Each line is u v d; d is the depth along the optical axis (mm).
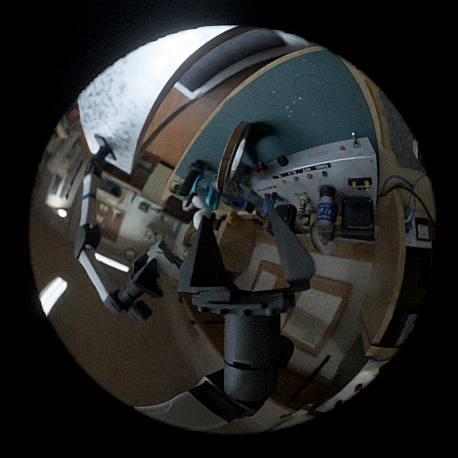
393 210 110
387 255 137
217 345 464
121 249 2026
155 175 1920
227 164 149
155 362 564
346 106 58
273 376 56
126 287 249
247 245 829
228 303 86
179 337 1107
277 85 85
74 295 466
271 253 750
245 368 63
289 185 243
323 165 149
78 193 1183
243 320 87
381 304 92
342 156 116
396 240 94
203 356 748
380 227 225
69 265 707
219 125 201
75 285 594
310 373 230
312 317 403
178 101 722
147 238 2391
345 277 377
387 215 153
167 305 1731
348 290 333
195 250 120
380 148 70
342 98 51
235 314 87
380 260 188
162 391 251
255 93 112
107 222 1783
